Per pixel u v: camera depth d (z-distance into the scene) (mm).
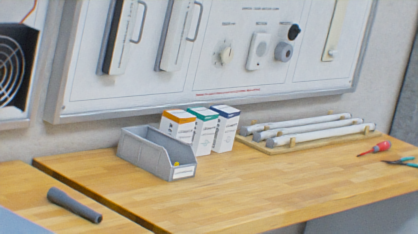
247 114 3373
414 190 3306
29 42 2393
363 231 3721
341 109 3824
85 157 2785
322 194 2931
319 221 3830
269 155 3169
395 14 3899
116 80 2795
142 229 2406
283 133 3315
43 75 2567
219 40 3080
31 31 2386
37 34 2376
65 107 2678
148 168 2786
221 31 3073
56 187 2437
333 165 3218
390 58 3982
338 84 3686
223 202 2695
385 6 3822
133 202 2554
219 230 2523
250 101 3284
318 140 3401
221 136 3069
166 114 2922
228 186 2820
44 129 2694
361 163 3305
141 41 2820
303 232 3915
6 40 2357
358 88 3869
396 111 4139
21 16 2464
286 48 3304
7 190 2443
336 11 3502
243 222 2595
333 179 3084
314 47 3486
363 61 3831
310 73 3521
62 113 2680
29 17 2484
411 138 4151
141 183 2693
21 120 2561
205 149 3025
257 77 3291
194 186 2761
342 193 2978
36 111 2589
